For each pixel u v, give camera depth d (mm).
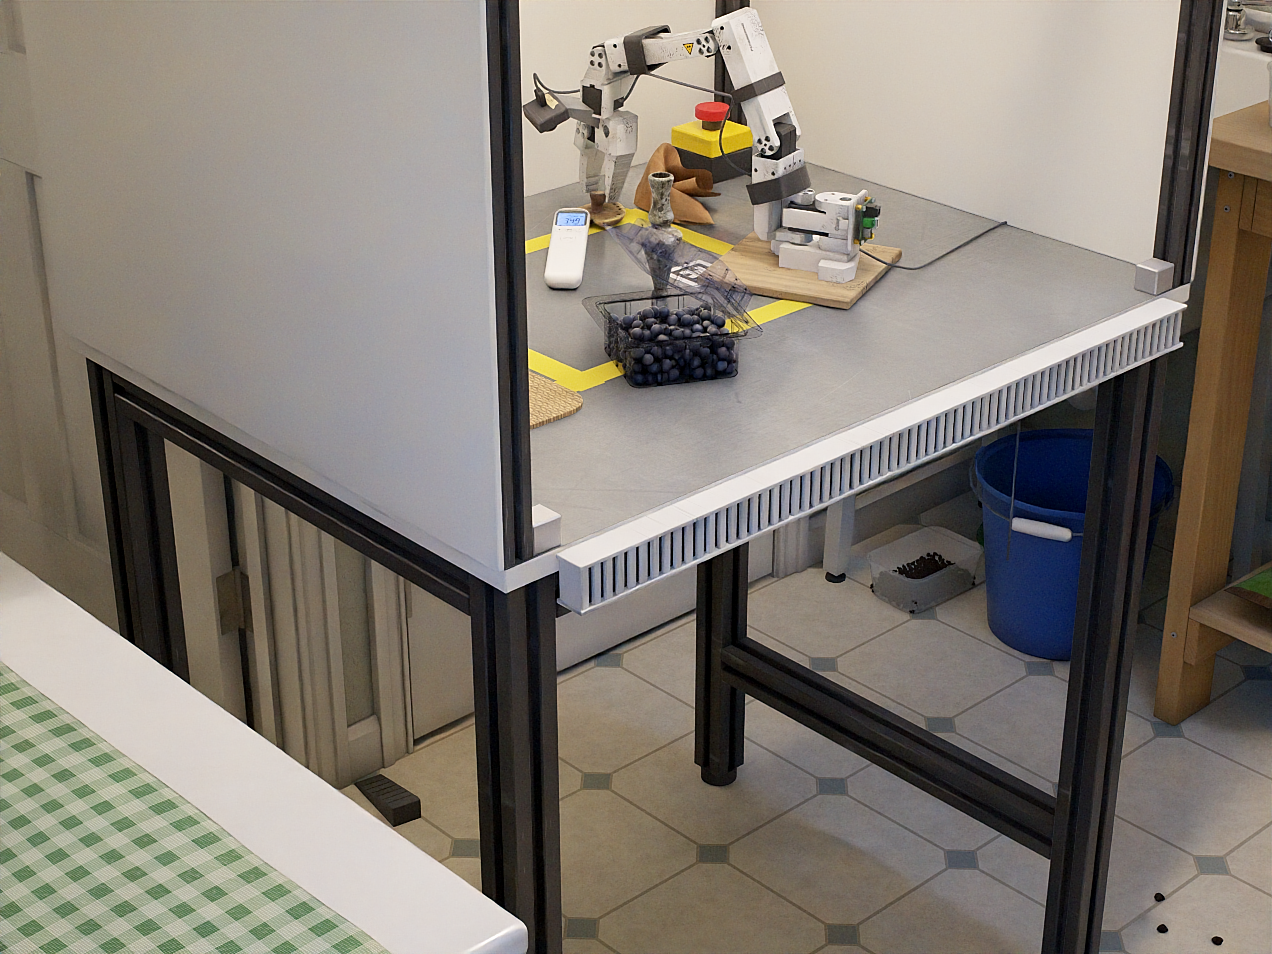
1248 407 2950
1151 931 2691
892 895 2757
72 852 1191
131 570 2180
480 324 1575
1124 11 2169
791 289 2161
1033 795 2563
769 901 2747
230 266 1817
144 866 1180
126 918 1139
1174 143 2138
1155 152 2193
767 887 2773
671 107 2561
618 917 2718
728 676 2875
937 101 2385
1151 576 3511
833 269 2174
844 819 2906
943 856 2832
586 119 2268
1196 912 2725
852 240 2174
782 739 3082
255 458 1919
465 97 1506
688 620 3385
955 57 2347
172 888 1162
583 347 2055
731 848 2848
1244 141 2687
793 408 1929
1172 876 2792
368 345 1695
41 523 3154
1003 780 2592
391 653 2959
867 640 3330
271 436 1853
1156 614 3400
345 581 2871
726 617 2855
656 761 3032
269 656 2890
